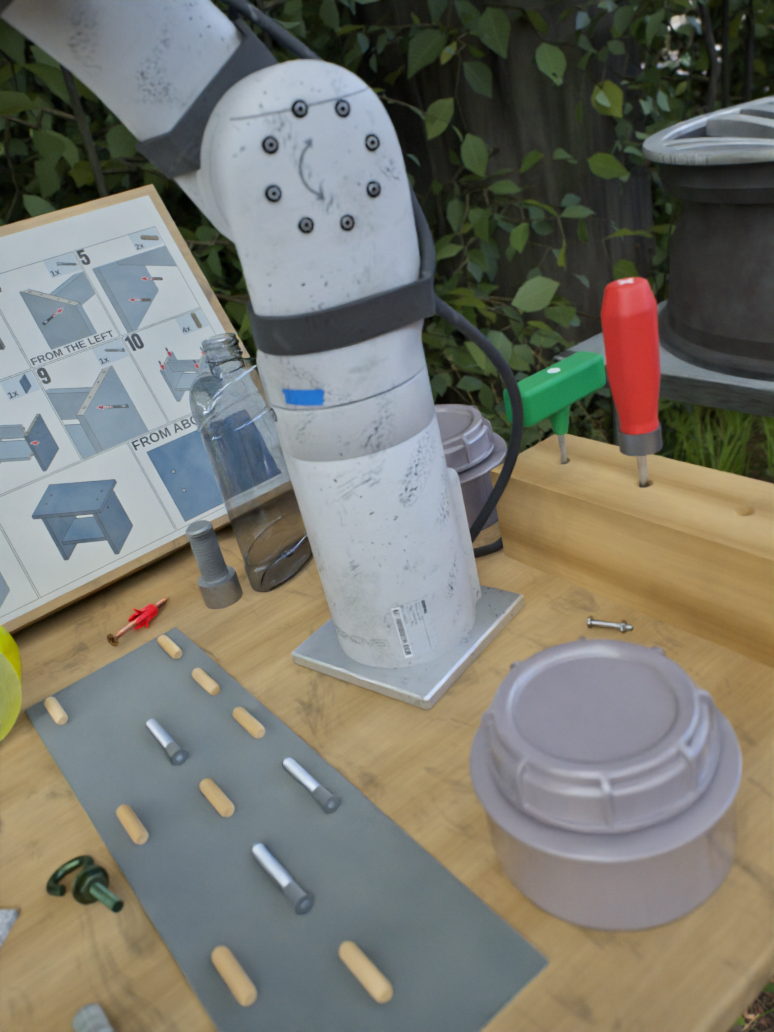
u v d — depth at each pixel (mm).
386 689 507
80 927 411
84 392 723
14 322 715
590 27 1725
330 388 437
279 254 402
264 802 453
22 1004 380
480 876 387
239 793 463
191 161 419
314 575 659
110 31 392
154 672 584
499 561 619
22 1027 370
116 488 713
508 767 348
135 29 397
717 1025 314
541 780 336
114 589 711
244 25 421
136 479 721
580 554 553
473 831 410
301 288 410
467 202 1748
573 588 569
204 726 520
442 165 1898
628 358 481
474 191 1752
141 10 395
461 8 1675
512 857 361
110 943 399
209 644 605
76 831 469
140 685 574
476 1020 327
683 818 332
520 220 1932
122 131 1373
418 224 438
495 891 378
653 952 338
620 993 327
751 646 468
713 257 968
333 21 1513
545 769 334
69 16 381
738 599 461
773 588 439
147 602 679
